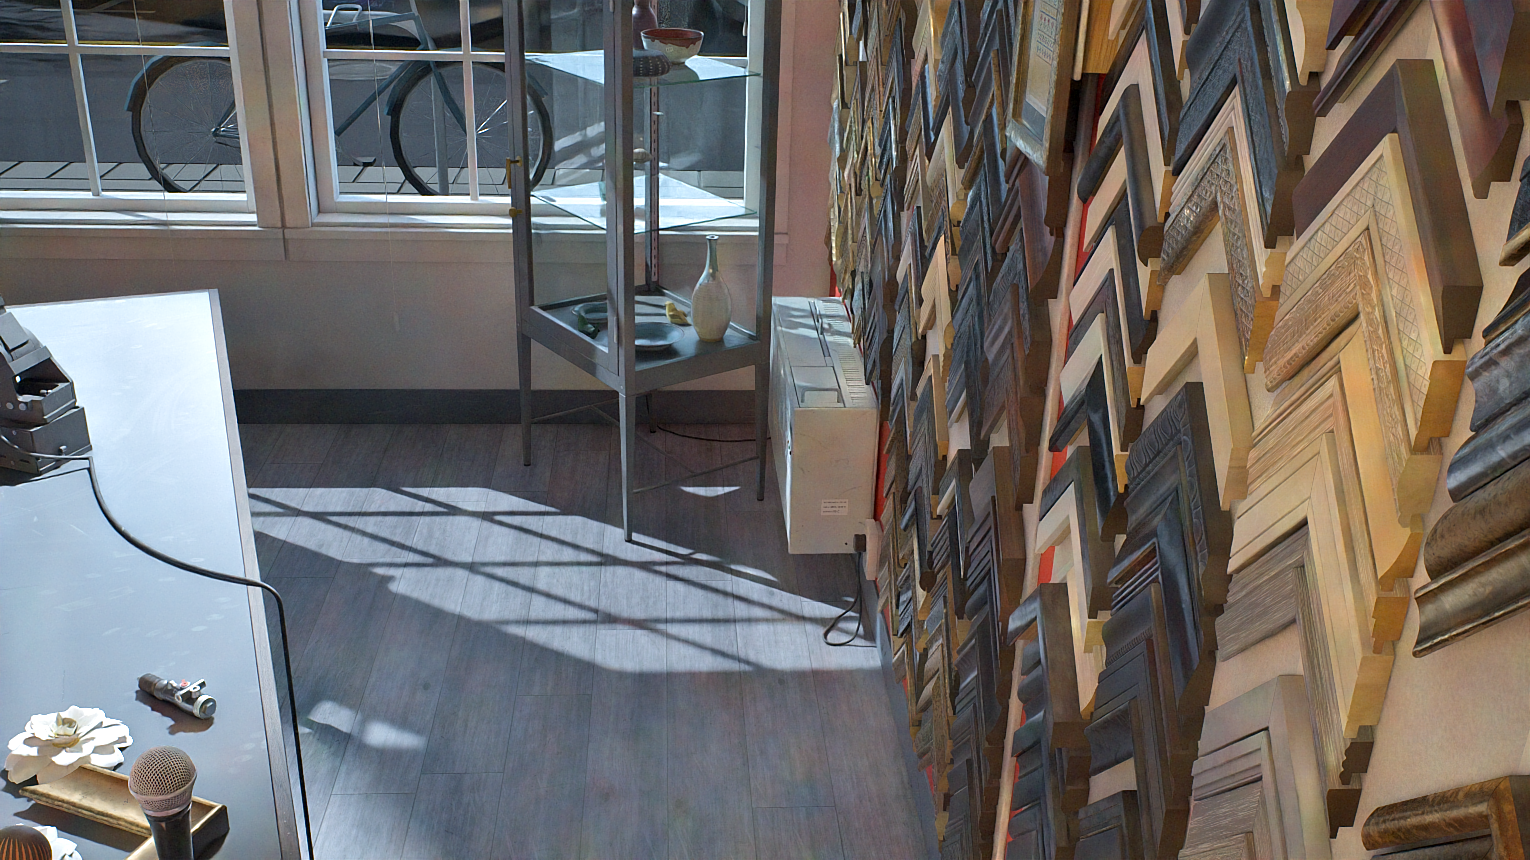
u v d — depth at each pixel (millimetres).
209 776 1429
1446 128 880
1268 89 1100
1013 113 1709
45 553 1819
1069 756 1599
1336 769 992
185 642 1645
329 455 4096
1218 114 1201
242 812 1382
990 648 2037
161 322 2577
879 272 3018
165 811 1201
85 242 4012
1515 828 787
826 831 2694
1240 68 1146
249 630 1672
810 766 2871
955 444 2362
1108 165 1508
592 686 3099
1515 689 814
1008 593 1918
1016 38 1686
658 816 2719
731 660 3207
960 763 2197
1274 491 1078
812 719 3015
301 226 4031
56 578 1764
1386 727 959
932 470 2445
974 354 2123
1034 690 1762
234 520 1913
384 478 3974
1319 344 1024
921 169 2555
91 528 1881
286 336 4176
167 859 1228
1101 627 1533
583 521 3782
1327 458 993
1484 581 811
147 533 1874
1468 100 828
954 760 2286
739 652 3237
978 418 2096
